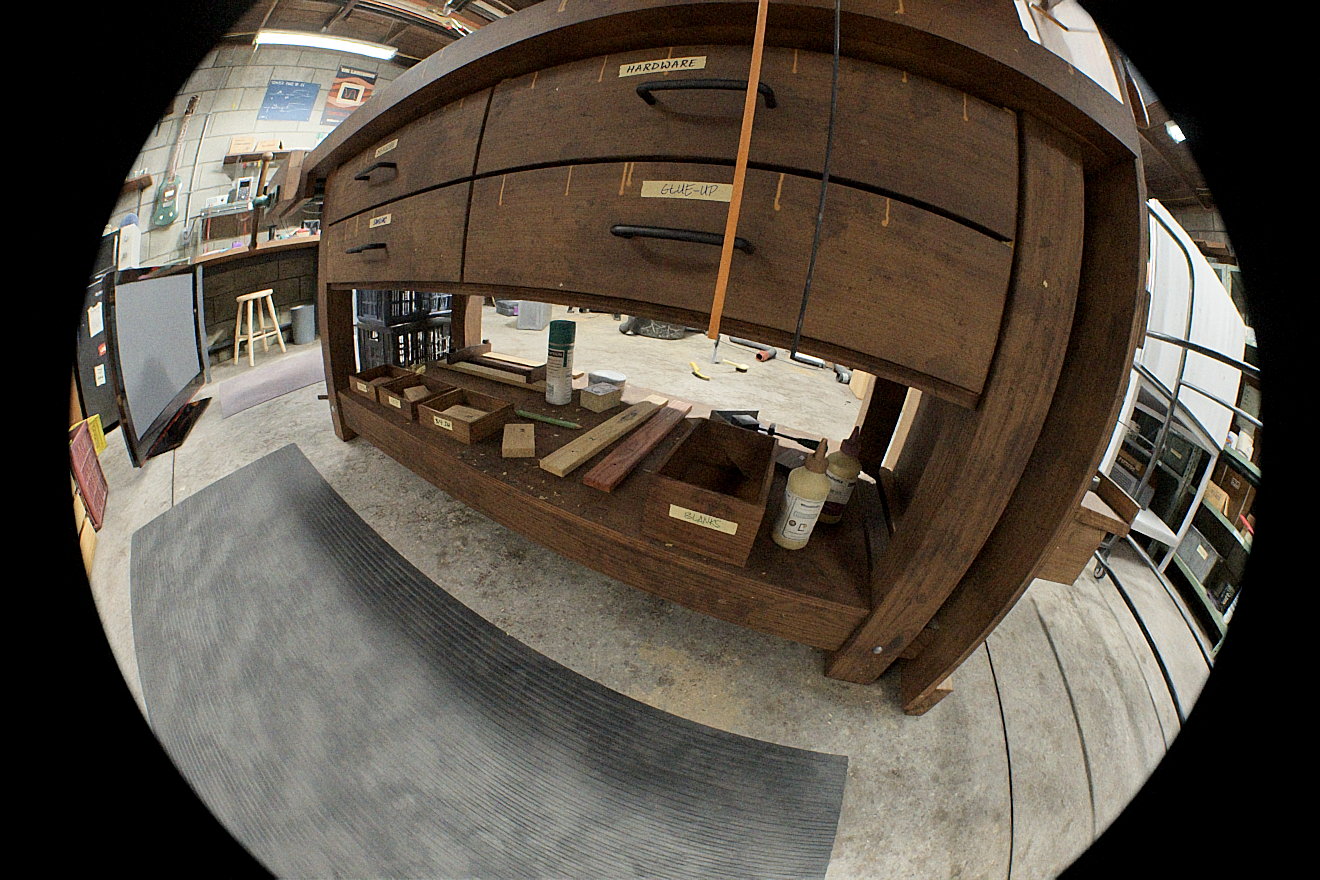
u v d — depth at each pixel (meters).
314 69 0.757
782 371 2.385
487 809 0.219
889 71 0.183
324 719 0.223
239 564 0.340
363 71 1.163
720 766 0.327
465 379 0.964
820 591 0.439
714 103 0.262
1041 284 0.206
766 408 1.619
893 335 0.289
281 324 1.638
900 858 0.151
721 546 0.472
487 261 0.417
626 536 0.504
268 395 0.959
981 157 0.185
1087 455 0.199
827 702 0.420
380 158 0.428
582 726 0.363
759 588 0.455
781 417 1.542
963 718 0.340
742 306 0.333
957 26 0.095
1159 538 0.476
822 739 0.360
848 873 0.154
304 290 1.780
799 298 0.311
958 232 0.228
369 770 0.197
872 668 0.426
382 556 0.528
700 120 0.274
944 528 0.327
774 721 0.394
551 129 0.323
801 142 0.252
